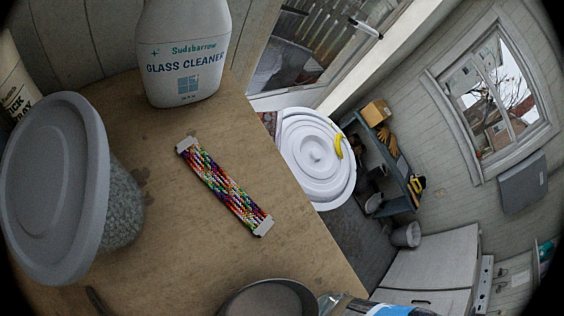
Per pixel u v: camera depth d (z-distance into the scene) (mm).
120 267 86
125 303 66
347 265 179
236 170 190
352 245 1149
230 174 185
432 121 967
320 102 1292
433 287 549
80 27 75
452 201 903
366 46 799
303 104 1152
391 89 1179
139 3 116
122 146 143
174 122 185
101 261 77
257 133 225
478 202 673
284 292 136
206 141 191
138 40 98
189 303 99
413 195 998
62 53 74
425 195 1137
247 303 118
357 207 1353
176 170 162
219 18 125
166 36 106
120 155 138
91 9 71
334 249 186
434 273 659
